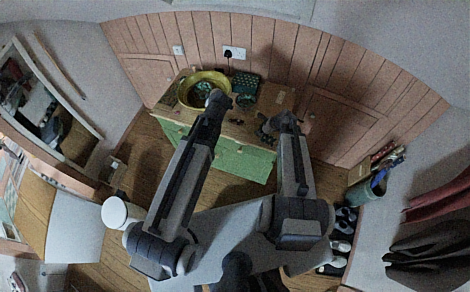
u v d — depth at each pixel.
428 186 0.712
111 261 1.386
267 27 0.823
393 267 0.665
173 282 0.459
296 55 0.917
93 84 1.279
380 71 0.736
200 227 0.534
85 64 1.100
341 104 1.069
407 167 0.996
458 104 0.454
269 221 0.382
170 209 0.400
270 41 0.898
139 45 1.202
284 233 0.344
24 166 1.856
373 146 1.277
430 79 0.505
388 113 0.937
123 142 1.950
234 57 1.081
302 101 1.202
